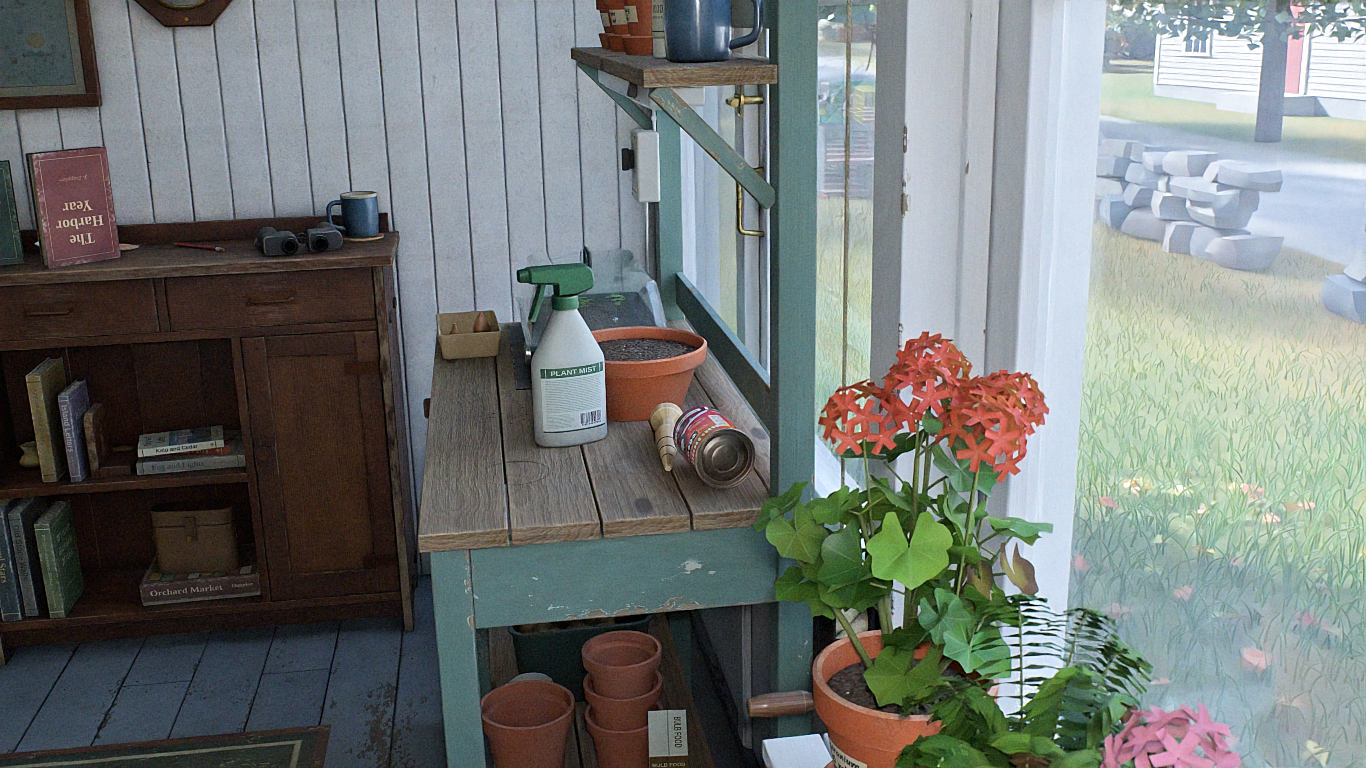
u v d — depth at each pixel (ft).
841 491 2.923
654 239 10.211
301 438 9.204
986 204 3.767
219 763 7.994
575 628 7.190
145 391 9.832
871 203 43.261
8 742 8.269
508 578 4.877
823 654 3.191
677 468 5.350
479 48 9.613
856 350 5.493
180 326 8.835
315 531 9.404
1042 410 2.947
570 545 4.881
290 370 9.061
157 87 9.332
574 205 10.039
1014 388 3.026
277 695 8.810
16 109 9.153
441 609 4.848
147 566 10.140
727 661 8.503
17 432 9.762
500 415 6.382
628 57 5.597
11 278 8.503
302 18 9.363
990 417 2.635
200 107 9.417
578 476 5.282
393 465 9.333
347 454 9.288
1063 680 2.170
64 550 9.362
